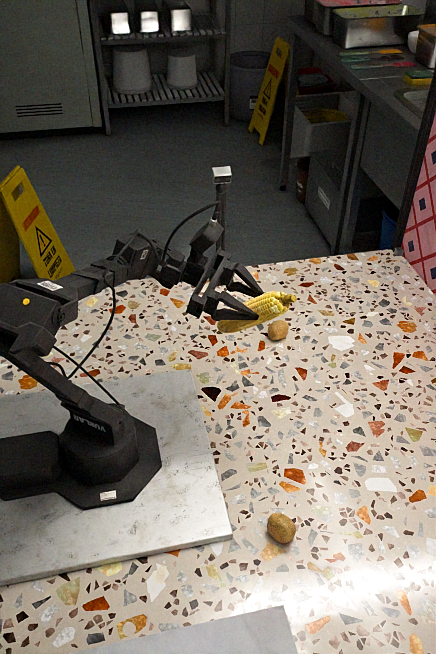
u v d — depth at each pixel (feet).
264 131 12.628
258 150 12.597
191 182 11.498
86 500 3.366
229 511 3.418
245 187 11.365
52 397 3.990
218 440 3.800
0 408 3.914
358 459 3.700
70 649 2.860
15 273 8.924
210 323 4.665
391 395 4.107
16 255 8.720
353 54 7.954
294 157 10.942
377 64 7.593
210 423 3.904
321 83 13.080
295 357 4.383
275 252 9.706
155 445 3.659
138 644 2.876
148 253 3.172
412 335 4.579
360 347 4.471
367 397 4.091
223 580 3.115
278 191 11.257
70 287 2.642
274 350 4.438
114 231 10.143
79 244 9.830
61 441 3.677
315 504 3.458
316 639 2.902
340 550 3.246
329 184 9.320
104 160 12.172
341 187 8.434
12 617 2.969
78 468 3.391
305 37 8.796
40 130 12.875
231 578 3.123
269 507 3.440
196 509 3.362
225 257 3.452
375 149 7.330
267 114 12.503
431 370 4.294
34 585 3.089
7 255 8.342
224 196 4.561
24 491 3.408
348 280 5.108
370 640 2.902
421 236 5.041
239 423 3.907
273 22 13.849
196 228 10.241
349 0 8.780
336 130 11.166
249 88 13.142
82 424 3.384
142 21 11.998
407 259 5.326
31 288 2.613
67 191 11.178
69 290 2.613
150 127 13.446
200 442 3.716
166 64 13.927
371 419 3.943
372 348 4.464
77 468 3.399
